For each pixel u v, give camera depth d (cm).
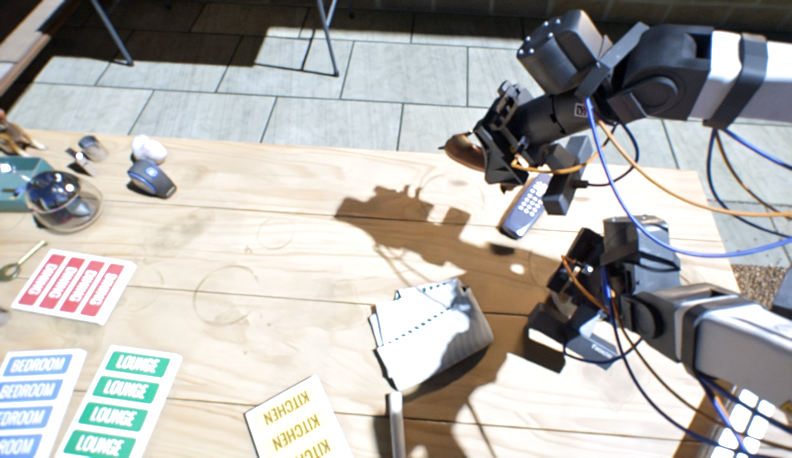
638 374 63.6
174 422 59.7
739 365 32.5
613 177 83.7
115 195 80.5
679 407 61.2
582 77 41.7
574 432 60.5
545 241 75.8
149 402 59.6
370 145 188.7
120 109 199.8
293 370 63.6
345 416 60.3
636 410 60.9
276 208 79.2
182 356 64.6
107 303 67.3
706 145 190.3
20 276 71.5
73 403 60.9
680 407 61.2
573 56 41.2
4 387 60.5
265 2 245.5
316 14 242.0
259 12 242.6
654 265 44.6
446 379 63.1
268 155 86.1
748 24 234.9
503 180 58.7
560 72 42.1
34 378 61.2
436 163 85.2
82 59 219.3
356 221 77.8
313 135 191.8
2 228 76.5
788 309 64.4
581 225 77.7
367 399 61.5
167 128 193.6
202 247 74.7
